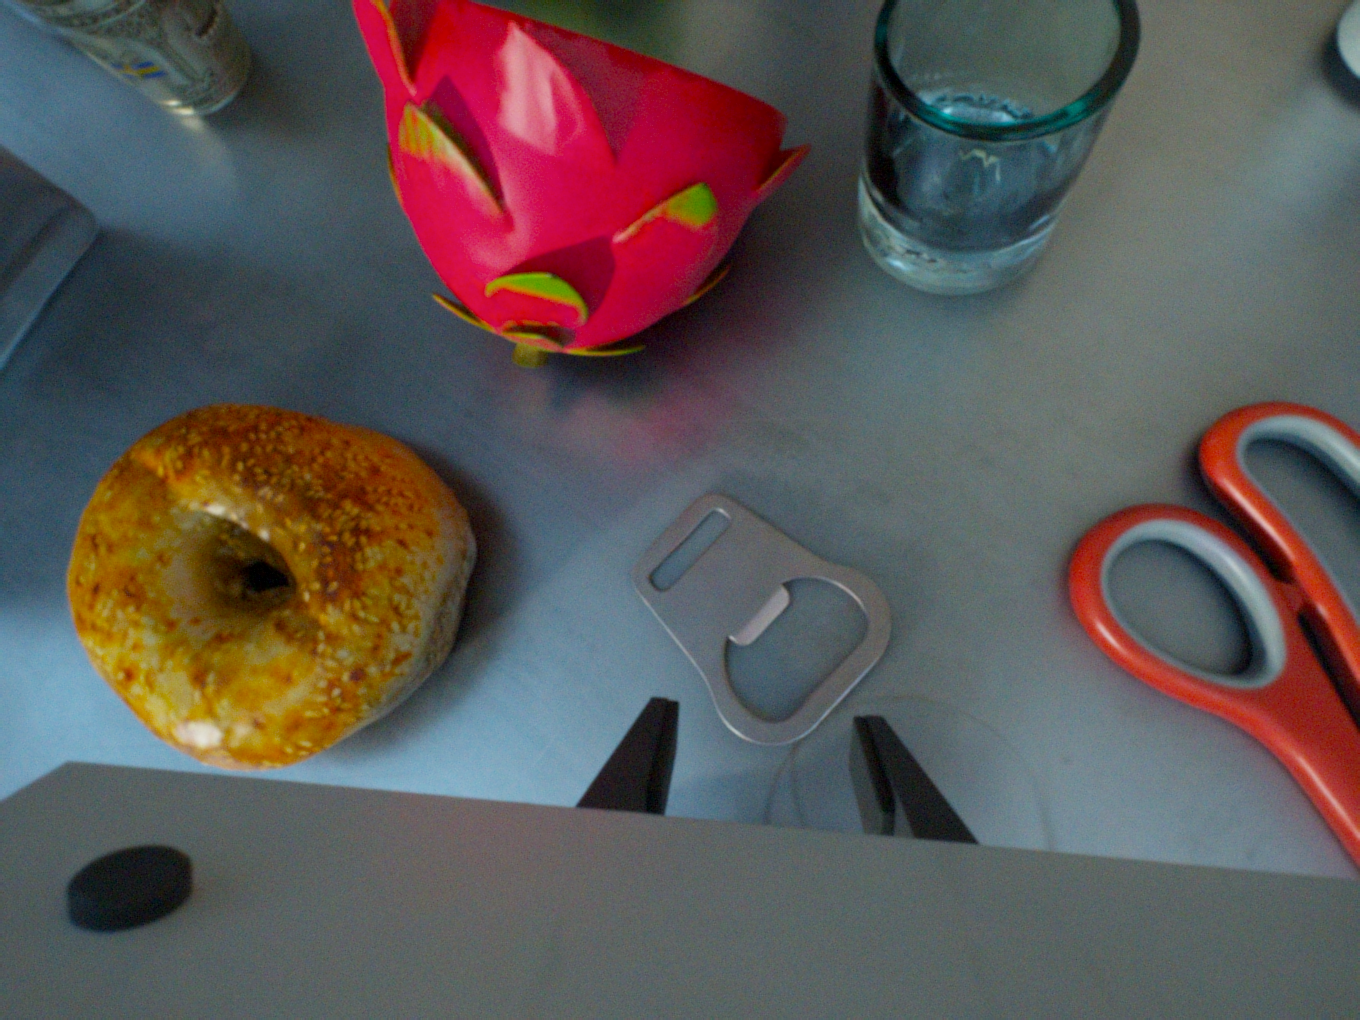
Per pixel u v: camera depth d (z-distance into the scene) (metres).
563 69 0.163
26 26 0.303
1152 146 0.240
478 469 0.241
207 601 0.213
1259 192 0.233
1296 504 0.212
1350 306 0.223
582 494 0.235
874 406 0.231
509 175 0.178
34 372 0.267
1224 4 0.248
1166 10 0.250
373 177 0.269
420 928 0.050
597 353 0.219
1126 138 0.242
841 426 0.231
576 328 0.206
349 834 0.059
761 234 0.248
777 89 0.259
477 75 0.172
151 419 0.258
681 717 0.218
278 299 0.262
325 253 0.264
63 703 0.239
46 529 0.253
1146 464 0.219
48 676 0.241
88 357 0.266
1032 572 0.216
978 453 0.225
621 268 0.192
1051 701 0.208
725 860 0.059
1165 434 0.220
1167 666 0.197
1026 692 0.209
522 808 0.064
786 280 0.244
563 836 0.061
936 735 0.209
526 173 0.178
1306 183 0.232
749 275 0.245
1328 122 0.236
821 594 0.221
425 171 0.182
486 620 0.230
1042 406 0.226
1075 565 0.208
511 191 0.180
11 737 0.238
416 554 0.206
